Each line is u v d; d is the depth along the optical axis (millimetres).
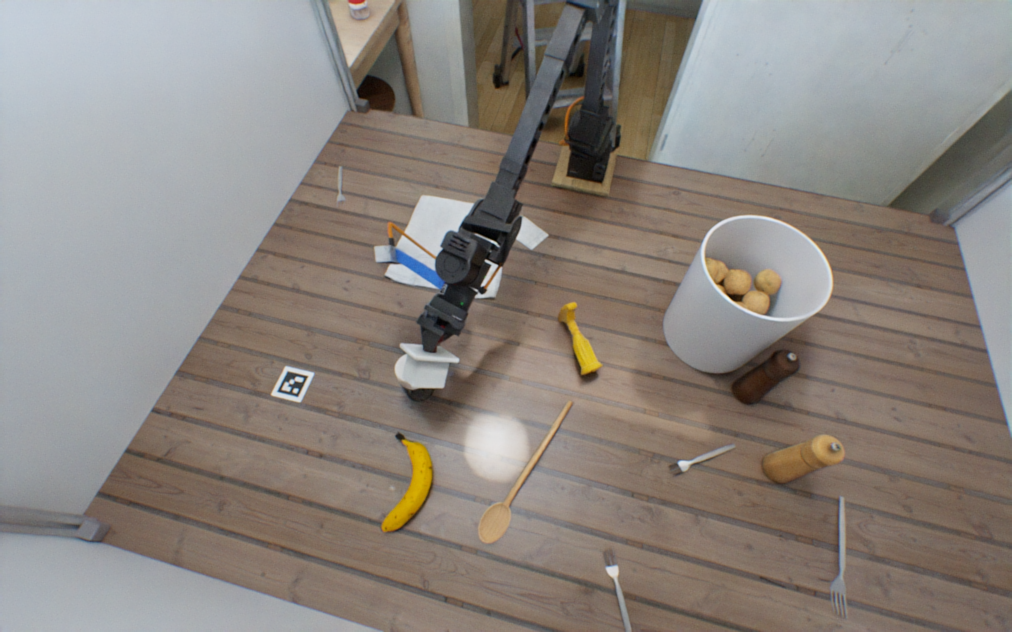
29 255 638
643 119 2488
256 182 1036
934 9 1316
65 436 744
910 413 922
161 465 847
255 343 969
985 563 795
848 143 1708
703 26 1630
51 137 632
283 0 991
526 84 2066
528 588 764
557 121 2467
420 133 1287
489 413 906
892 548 804
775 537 809
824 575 782
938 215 1142
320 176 1201
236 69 911
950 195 1970
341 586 761
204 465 849
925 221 1166
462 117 2219
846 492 847
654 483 848
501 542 797
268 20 962
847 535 812
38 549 619
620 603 748
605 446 879
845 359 977
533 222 1141
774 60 1581
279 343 970
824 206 1184
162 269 850
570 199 1179
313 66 1137
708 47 1627
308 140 1184
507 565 780
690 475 856
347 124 1299
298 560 778
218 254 974
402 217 1140
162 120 784
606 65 913
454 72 2022
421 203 1130
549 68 701
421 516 814
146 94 747
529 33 1886
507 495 834
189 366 941
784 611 756
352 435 880
